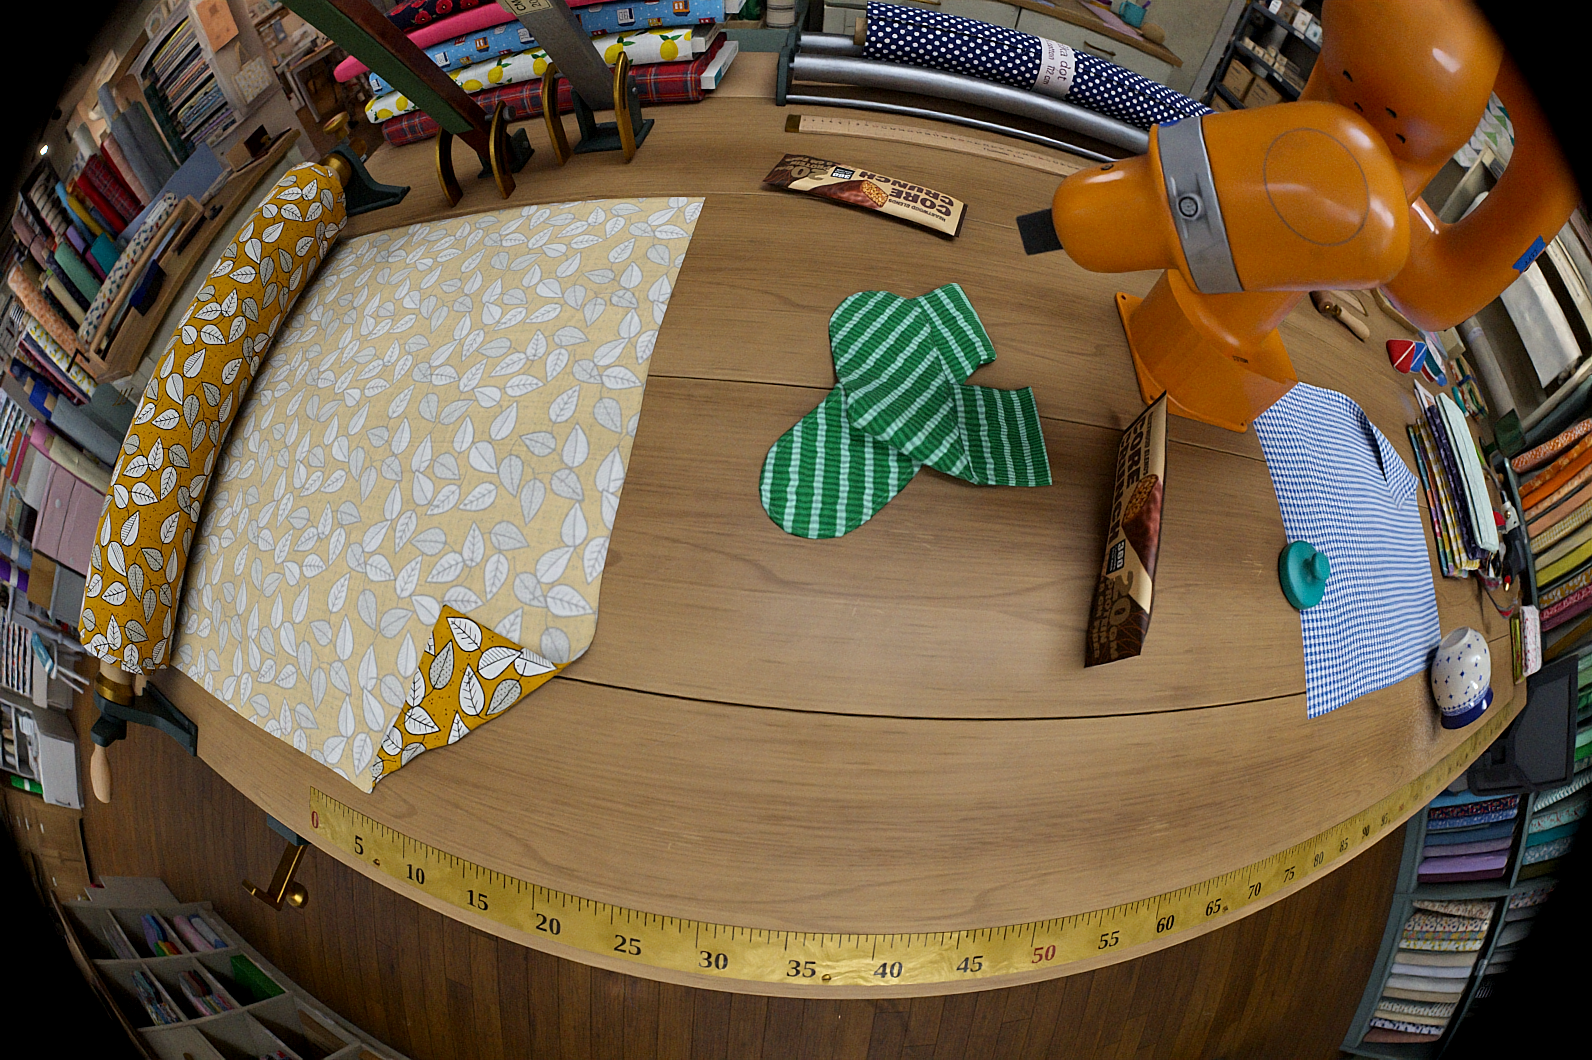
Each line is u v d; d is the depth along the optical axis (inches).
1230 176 4.61
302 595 11.37
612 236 16.44
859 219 16.97
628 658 11.42
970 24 16.97
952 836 10.08
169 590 9.19
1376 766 9.58
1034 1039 30.08
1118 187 6.21
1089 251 7.24
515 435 13.43
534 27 11.13
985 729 11.00
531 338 14.70
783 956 8.94
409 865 8.98
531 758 10.42
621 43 17.11
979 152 19.09
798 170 17.17
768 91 21.00
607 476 13.04
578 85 15.43
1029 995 32.44
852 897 9.55
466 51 15.86
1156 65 40.45
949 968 8.77
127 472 7.29
